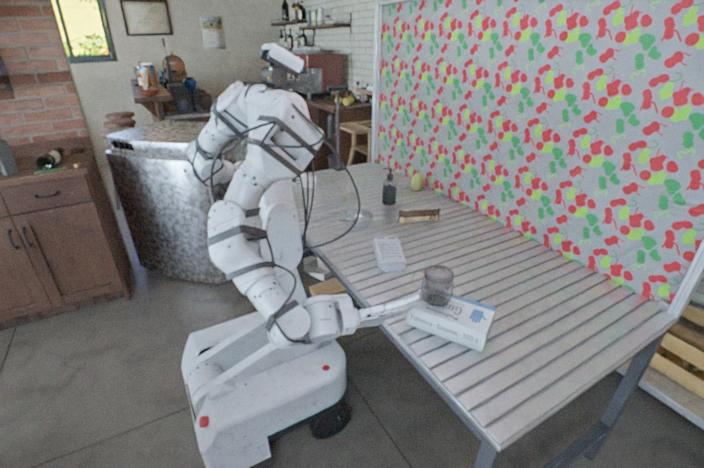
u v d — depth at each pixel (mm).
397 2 1857
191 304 2284
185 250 2329
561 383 855
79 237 2009
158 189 2157
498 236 1530
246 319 1606
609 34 1070
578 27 1144
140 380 1756
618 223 1177
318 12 4089
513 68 1390
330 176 2183
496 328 1027
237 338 1431
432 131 1885
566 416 1586
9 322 2046
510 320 1056
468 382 862
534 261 1342
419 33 1800
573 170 1274
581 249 1312
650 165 1057
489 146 1582
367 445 1481
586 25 1122
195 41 4879
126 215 2396
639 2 981
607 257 1234
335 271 1323
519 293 1170
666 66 964
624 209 1151
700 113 922
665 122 998
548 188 1377
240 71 5323
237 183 857
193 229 2237
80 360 1859
